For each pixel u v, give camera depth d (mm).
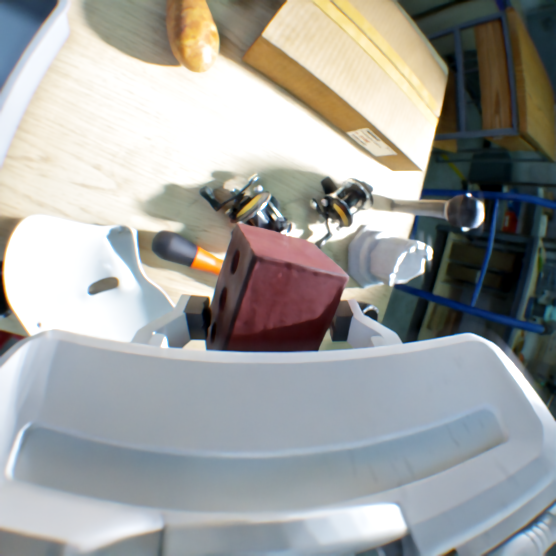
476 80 2366
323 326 124
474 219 344
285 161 320
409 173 494
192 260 232
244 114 274
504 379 81
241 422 54
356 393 72
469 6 1167
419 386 77
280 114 305
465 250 2058
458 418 67
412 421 64
